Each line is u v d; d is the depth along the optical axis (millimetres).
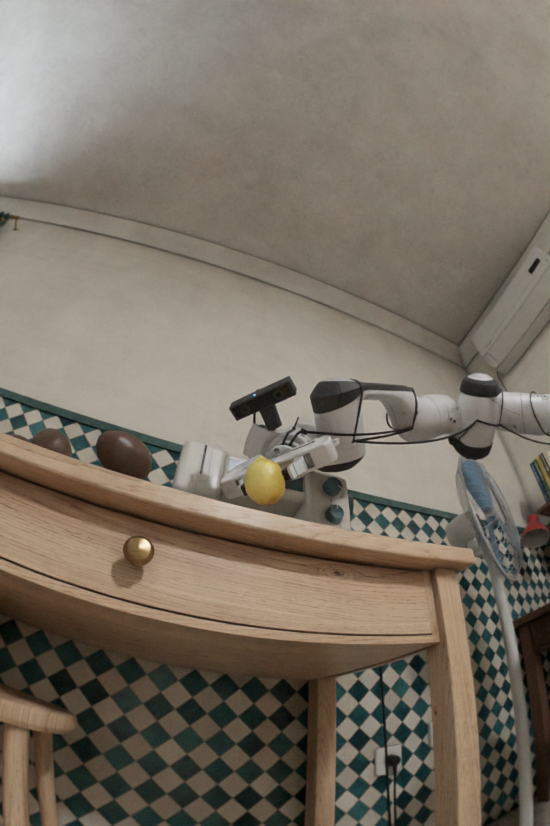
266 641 381
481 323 2294
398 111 1434
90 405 1084
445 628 432
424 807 516
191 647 444
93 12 970
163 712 593
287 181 1794
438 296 2222
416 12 966
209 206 1911
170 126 1559
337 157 1673
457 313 2292
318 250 2082
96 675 597
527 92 1151
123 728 535
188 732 577
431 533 1235
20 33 952
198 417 1221
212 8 1046
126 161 1691
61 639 620
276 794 512
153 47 1200
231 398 1342
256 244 2075
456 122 1414
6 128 1407
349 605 431
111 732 519
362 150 1628
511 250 1910
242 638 375
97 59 1206
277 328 1807
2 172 1618
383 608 442
